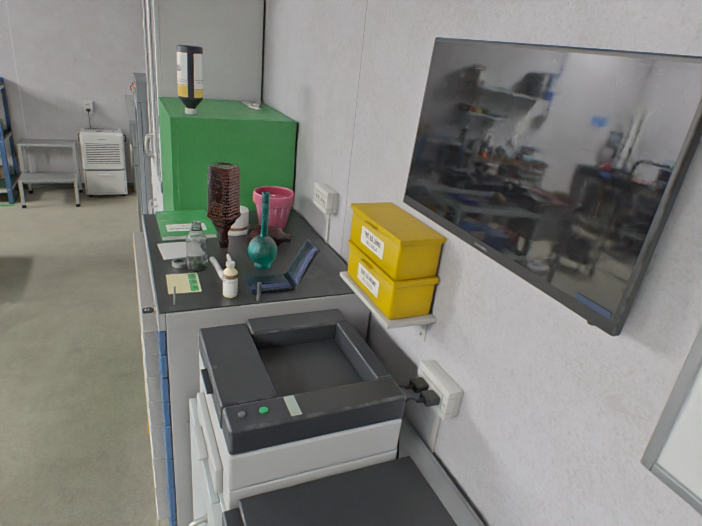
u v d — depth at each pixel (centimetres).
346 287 139.6
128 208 453.9
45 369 239.6
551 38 77.1
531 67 74.5
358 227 119.5
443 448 114.0
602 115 63.8
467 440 105.2
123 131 488.0
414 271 106.6
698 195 58.9
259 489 95.0
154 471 146.2
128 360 252.7
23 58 433.2
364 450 102.2
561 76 69.5
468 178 88.6
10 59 429.9
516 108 77.5
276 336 118.5
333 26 152.7
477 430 101.8
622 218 61.7
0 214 410.2
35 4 421.2
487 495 100.3
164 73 212.4
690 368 59.5
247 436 88.4
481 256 96.6
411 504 95.9
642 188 59.2
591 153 65.5
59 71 447.5
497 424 95.9
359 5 135.7
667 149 56.4
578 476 78.6
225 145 180.8
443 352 111.1
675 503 64.2
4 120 446.3
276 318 122.5
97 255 359.0
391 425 102.3
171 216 172.0
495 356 95.0
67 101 459.3
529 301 85.7
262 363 105.6
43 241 371.1
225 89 224.6
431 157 98.8
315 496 95.3
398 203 124.5
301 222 184.5
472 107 87.1
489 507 100.0
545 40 78.2
